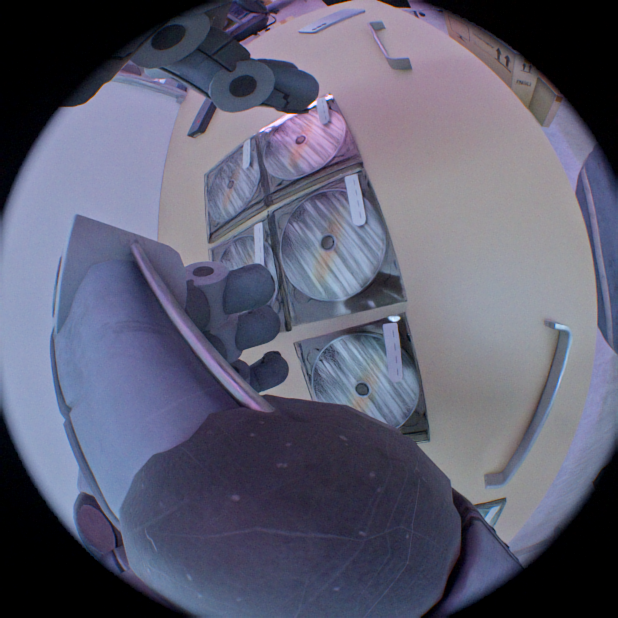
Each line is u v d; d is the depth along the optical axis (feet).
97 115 0.509
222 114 0.974
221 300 0.314
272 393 0.959
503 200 0.446
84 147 0.569
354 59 0.533
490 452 0.523
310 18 0.495
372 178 0.646
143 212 1.276
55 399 0.522
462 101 0.399
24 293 0.372
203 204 1.074
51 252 0.573
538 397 0.432
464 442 0.580
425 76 0.426
